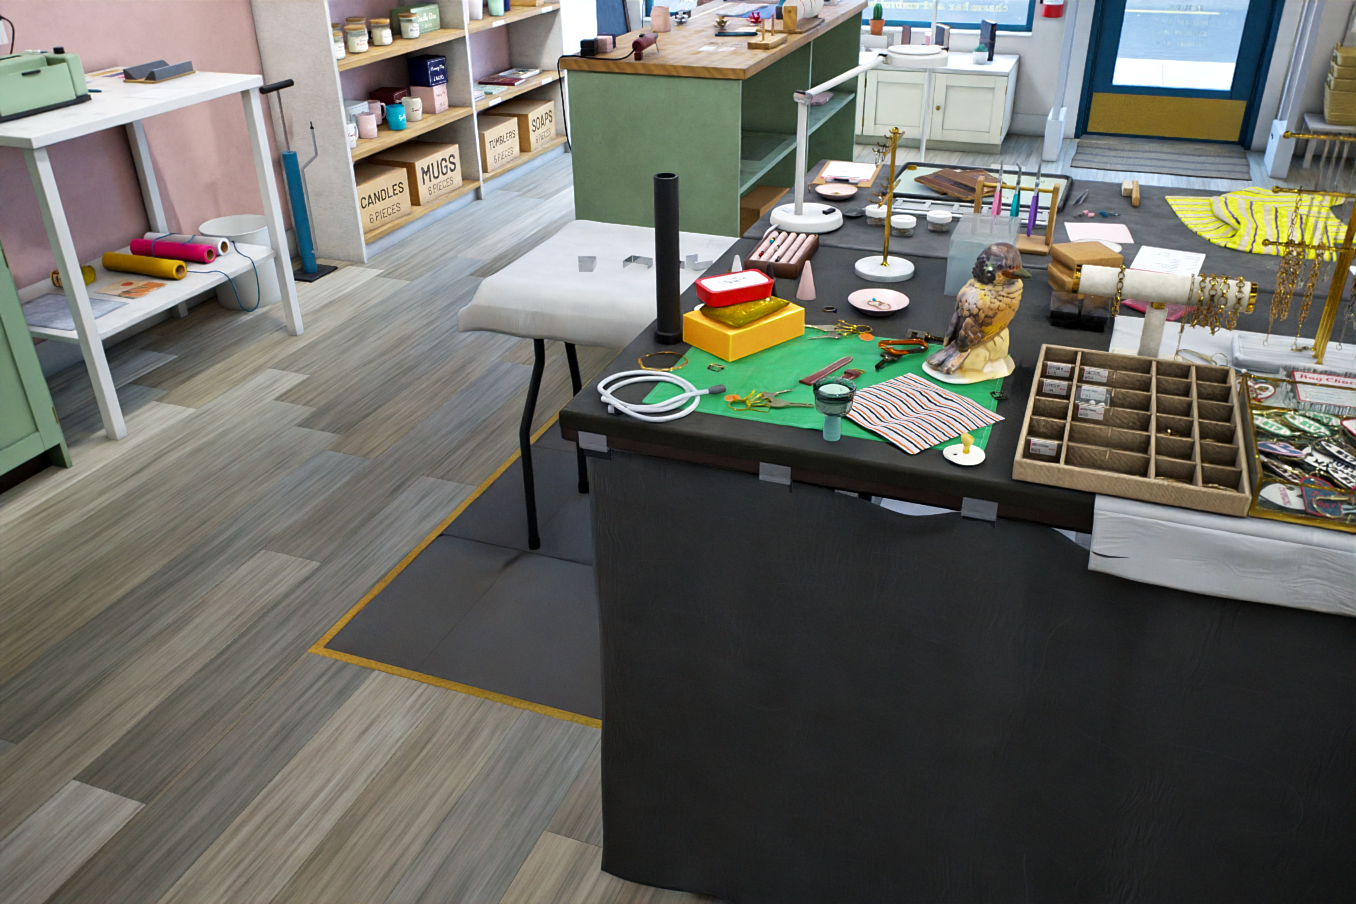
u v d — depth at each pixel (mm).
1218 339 1614
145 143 3871
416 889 1869
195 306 4264
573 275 2409
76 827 1998
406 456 3194
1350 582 1164
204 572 2696
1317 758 1289
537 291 2318
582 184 3867
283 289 3908
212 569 2707
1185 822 1397
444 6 5080
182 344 3939
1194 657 1287
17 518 2926
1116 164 5897
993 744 1456
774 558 1433
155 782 2091
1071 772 1436
